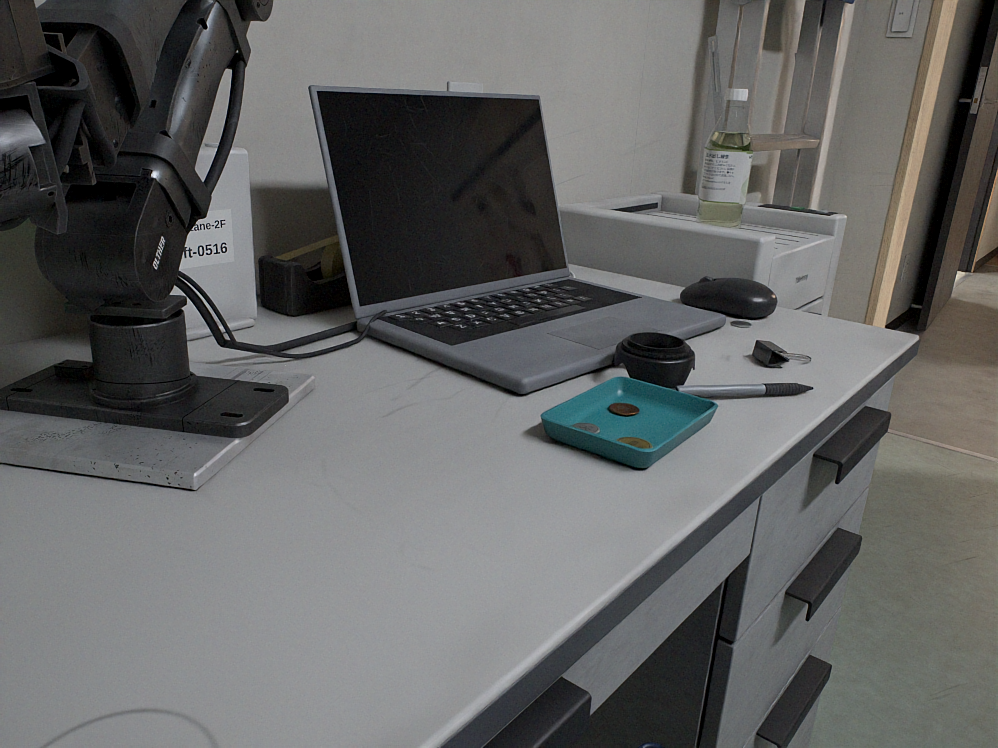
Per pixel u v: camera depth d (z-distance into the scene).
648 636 0.494
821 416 0.636
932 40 2.150
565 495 0.490
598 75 1.311
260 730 0.302
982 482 2.178
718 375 0.716
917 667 1.443
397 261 0.810
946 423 2.577
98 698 0.314
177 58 0.554
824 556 0.810
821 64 1.805
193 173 0.539
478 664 0.343
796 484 0.682
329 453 0.529
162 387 0.537
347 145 0.772
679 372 0.656
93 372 0.580
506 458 0.535
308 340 0.738
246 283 0.783
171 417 0.519
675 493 0.499
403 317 0.781
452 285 0.861
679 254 1.094
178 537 0.425
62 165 0.396
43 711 0.306
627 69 1.373
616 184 1.441
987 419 2.628
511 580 0.402
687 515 0.474
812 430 0.617
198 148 0.564
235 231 0.759
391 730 0.305
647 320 0.820
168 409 0.530
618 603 0.404
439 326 0.759
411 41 0.982
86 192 0.504
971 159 3.496
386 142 0.805
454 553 0.423
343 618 0.367
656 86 1.463
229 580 0.391
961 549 1.840
